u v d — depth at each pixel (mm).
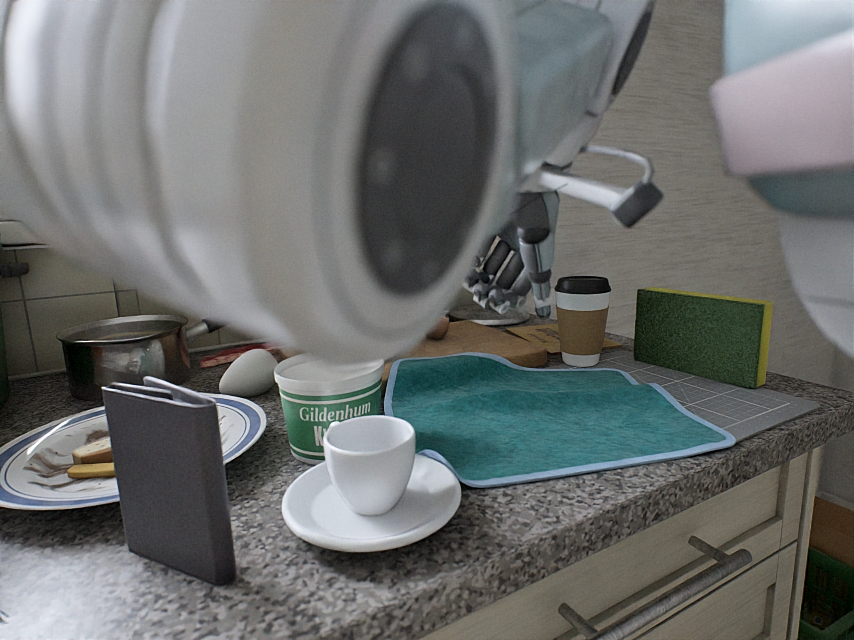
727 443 447
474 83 96
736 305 572
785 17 127
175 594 300
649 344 661
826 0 117
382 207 81
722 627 573
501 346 693
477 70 95
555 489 394
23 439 462
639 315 666
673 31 1201
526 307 1121
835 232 137
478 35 92
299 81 62
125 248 86
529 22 181
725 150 155
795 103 124
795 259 149
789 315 1657
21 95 81
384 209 81
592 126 267
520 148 160
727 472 435
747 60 140
